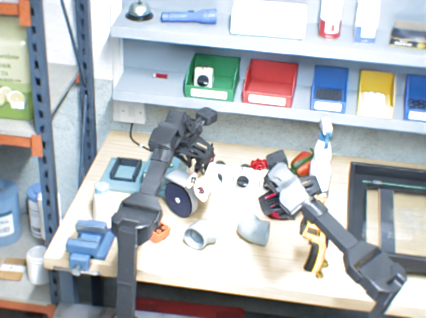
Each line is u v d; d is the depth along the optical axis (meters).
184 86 2.609
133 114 2.784
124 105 2.773
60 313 2.277
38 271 2.739
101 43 2.702
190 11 2.484
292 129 2.749
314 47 2.383
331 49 2.377
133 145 2.764
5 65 2.330
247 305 3.177
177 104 2.554
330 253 2.310
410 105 2.539
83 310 2.289
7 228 2.898
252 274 2.225
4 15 2.708
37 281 2.762
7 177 3.050
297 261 2.277
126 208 1.957
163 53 2.668
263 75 2.639
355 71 2.590
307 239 2.361
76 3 2.590
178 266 2.244
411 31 2.370
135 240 1.891
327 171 2.455
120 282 1.947
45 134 2.356
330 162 2.711
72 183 3.015
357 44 2.405
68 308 2.294
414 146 2.706
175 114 2.091
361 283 1.768
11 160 3.007
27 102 2.386
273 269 2.245
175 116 2.087
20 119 2.416
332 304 2.179
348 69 2.575
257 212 2.464
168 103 2.558
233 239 2.351
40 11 2.169
